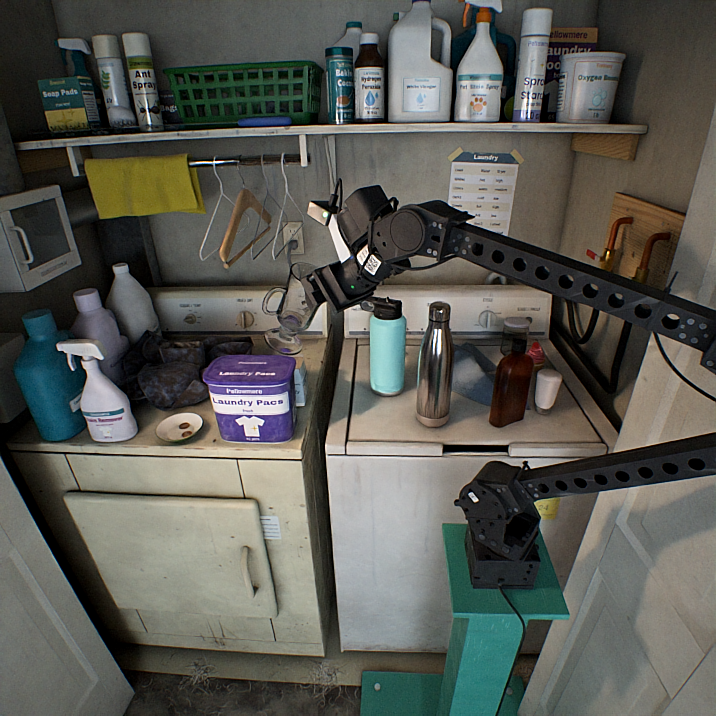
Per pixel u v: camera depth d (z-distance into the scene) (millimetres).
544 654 1076
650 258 963
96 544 1146
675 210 893
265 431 997
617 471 546
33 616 957
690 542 600
